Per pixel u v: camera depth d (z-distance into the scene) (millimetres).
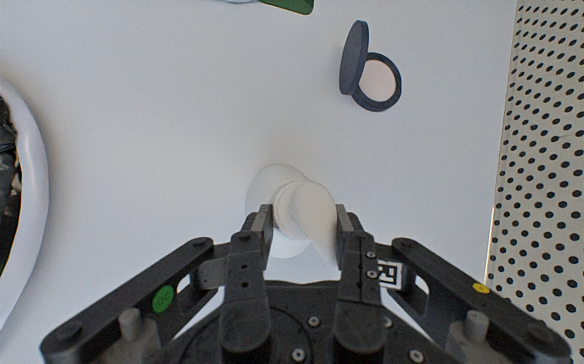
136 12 286
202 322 72
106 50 273
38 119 249
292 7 337
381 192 341
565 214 305
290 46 332
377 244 118
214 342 66
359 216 328
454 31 413
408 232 345
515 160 380
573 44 354
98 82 267
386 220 338
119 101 270
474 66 416
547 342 63
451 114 390
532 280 316
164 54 288
